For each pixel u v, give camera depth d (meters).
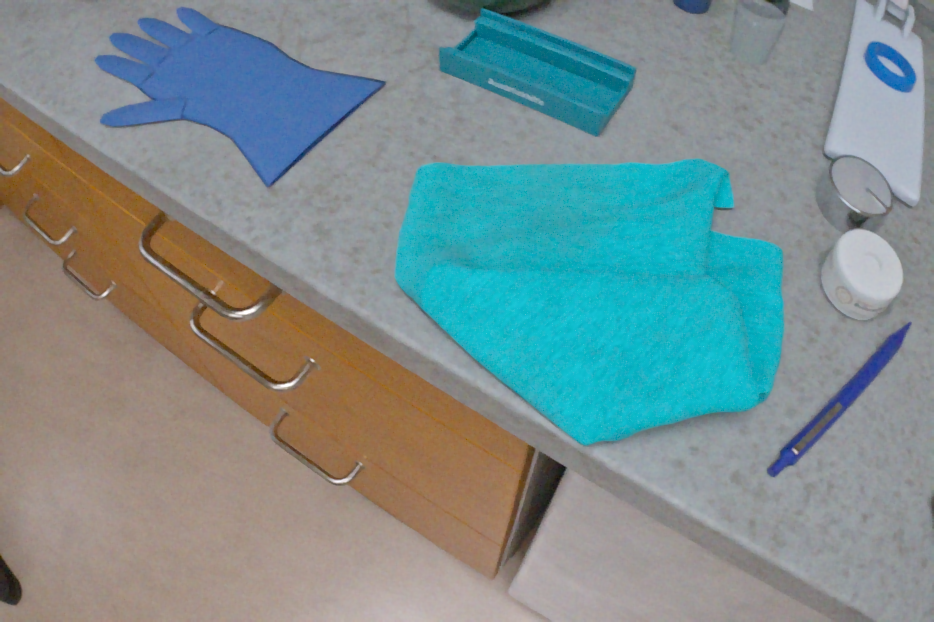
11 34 0.532
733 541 0.311
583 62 0.438
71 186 0.717
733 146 0.423
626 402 0.316
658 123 0.432
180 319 0.894
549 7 0.491
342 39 0.475
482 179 0.408
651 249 0.367
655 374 0.317
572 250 0.375
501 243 0.370
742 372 0.310
